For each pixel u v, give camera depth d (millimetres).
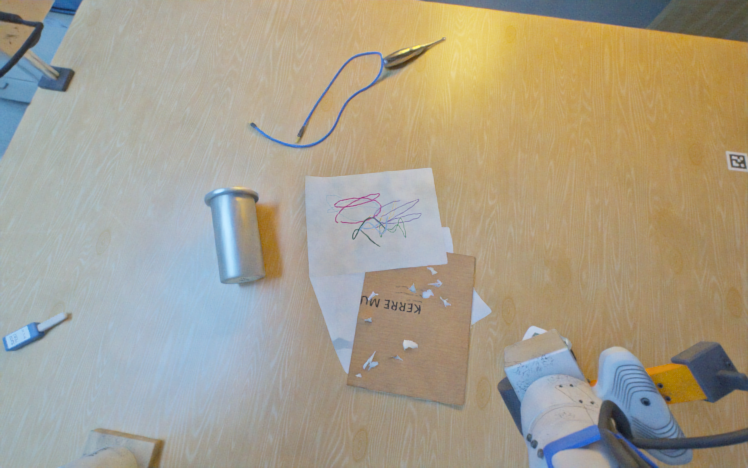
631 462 139
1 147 1720
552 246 661
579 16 1370
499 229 671
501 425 578
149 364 605
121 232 671
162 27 806
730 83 761
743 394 590
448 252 654
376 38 796
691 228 670
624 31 800
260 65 776
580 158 712
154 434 575
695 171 703
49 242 665
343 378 598
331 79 766
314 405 586
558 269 649
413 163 710
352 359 602
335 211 680
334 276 646
